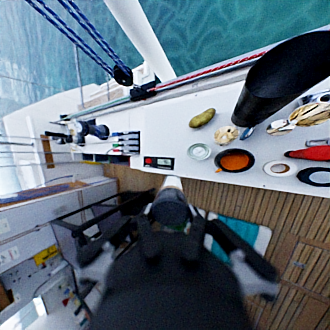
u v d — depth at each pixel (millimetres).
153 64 479
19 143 1265
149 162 531
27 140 1811
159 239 87
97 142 817
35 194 1200
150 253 67
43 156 1427
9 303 1201
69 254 898
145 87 450
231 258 74
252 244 1028
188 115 405
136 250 76
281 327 1108
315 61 154
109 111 650
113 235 91
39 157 1396
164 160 488
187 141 425
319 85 247
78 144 892
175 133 444
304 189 290
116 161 879
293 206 896
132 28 344
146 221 112
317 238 860
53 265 1701
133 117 596
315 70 160
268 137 306
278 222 965
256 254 72
